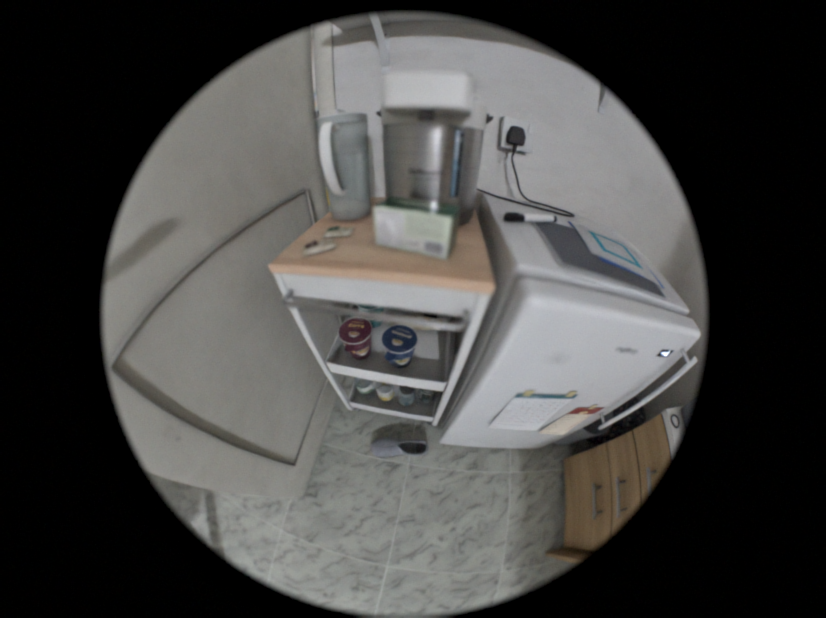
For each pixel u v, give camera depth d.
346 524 0.575
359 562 0.464
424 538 0.543
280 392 0.528
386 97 0.200
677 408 0.261
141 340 0.162
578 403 0.381
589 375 0.298
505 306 0.311
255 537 0.461
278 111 0.309
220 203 0.270
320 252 0.356
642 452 0.306
